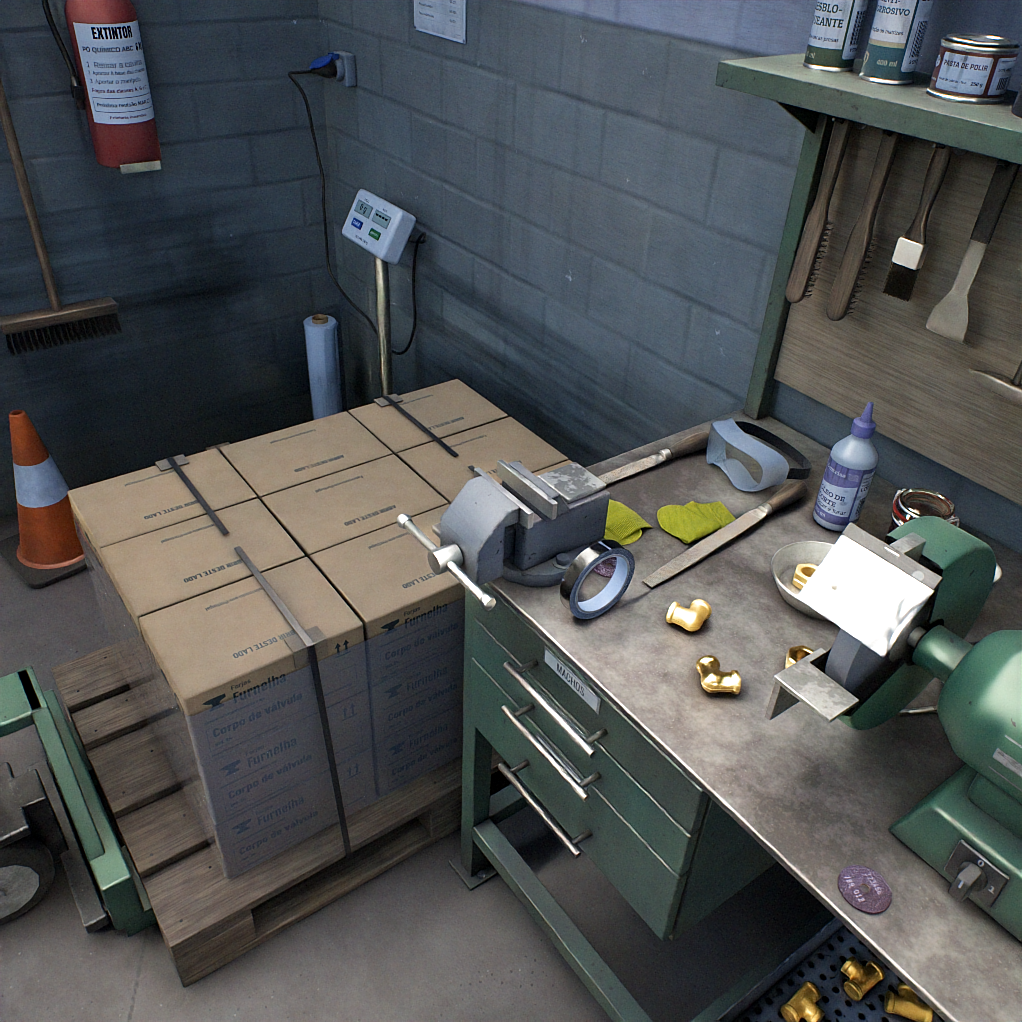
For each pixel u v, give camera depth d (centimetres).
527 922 176.9
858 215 136.6
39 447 241.7
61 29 222.4
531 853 189.3
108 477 288.9
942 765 101.5
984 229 116.9
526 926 176.2
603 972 151.4
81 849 181.2
